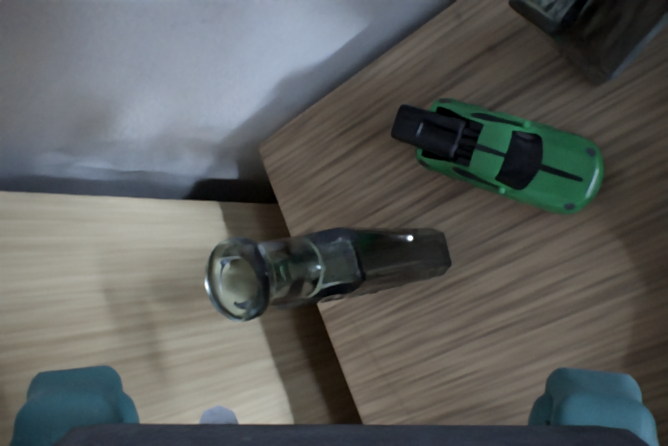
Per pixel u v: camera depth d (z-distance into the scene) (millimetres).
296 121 309
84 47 234
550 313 241
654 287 221
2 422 223
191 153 353
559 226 239
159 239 324
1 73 230
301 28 277
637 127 224
